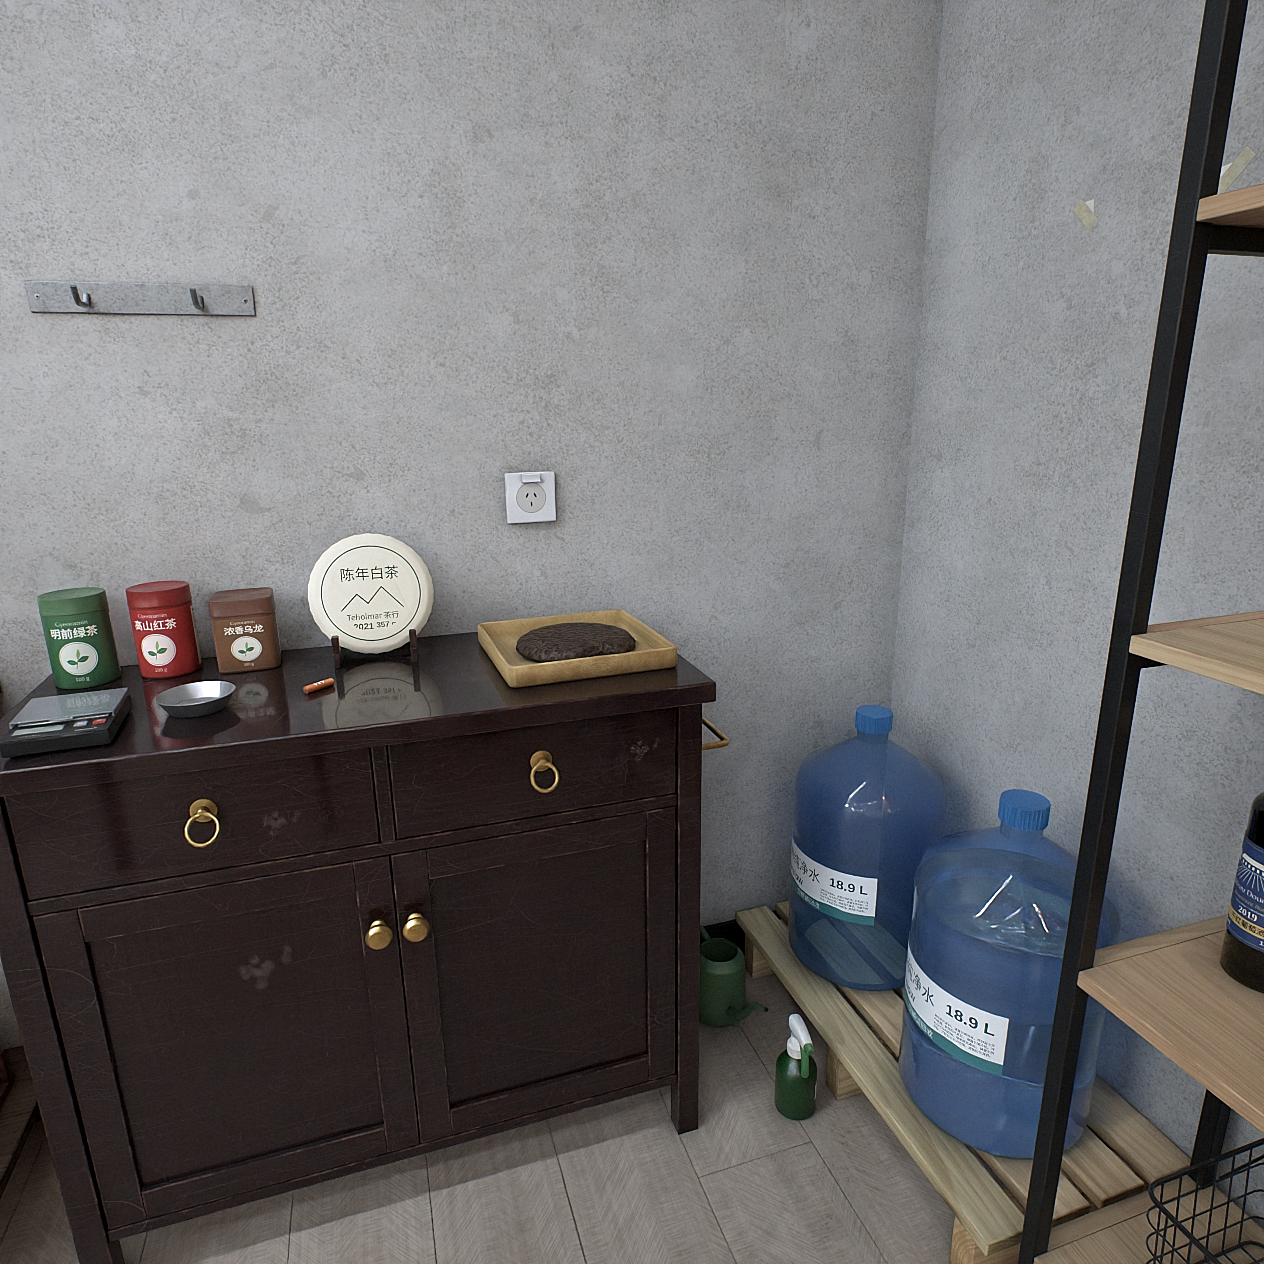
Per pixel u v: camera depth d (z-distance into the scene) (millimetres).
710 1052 1505
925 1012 1181
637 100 1280
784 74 1340
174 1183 1085
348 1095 1141
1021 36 1246
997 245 1331
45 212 1087
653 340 1383
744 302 1415
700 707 1147
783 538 1555
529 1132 1345
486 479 1354
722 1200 1226
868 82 1387
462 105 1207
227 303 1174
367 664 1225
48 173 1077
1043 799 1137
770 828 1717
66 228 1098
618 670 1154
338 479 1283
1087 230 1169
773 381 1469
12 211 1076
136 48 1073
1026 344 1294
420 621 1261
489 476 1354
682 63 1287
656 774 1157
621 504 1437
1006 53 1276
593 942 1205
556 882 1160
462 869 1100
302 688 1125
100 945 984
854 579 1628
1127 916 1218
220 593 1218
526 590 1423
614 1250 1156
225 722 1007
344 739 986
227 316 1181
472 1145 1323
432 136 1205
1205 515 1046
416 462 1313
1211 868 1084
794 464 1523
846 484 1568
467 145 1222
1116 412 1153
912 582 1625
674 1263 1138
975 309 1391
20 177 1069
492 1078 1209
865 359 1514
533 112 1239
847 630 1653
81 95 1068
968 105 1362
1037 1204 986
